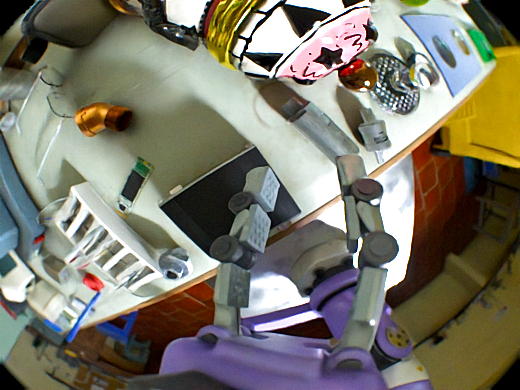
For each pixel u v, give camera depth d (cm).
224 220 14.5
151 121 14.5
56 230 17.6
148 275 18.5
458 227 139.0
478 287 92.2
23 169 13.1
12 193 10.8
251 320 27.0
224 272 6.2
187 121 15.0
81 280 21.6
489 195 123.8
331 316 20.3
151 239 19.2
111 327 94.3
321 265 26.8
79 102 12.1
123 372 96.9
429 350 92.2
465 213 132.5
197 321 147.4
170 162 16.2
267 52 6.6
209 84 13.8
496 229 120.9
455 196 119.7
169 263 16.7
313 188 18.4
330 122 13.5
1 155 8.9
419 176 107.0
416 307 161.0
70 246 18.8
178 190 14.7
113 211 17.2
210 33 5.8
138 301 23.6
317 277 26.6
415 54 11.1
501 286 63.7
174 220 14.2
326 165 17.6
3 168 9.4
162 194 17.3
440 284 159.3
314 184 18.3
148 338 167.7
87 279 19.7
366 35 5.0
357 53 6.5
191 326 151.3
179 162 16.3
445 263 161.6
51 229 17.4
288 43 5.8
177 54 12.1
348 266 25.9
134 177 16.2
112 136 14.5
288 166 17.4
